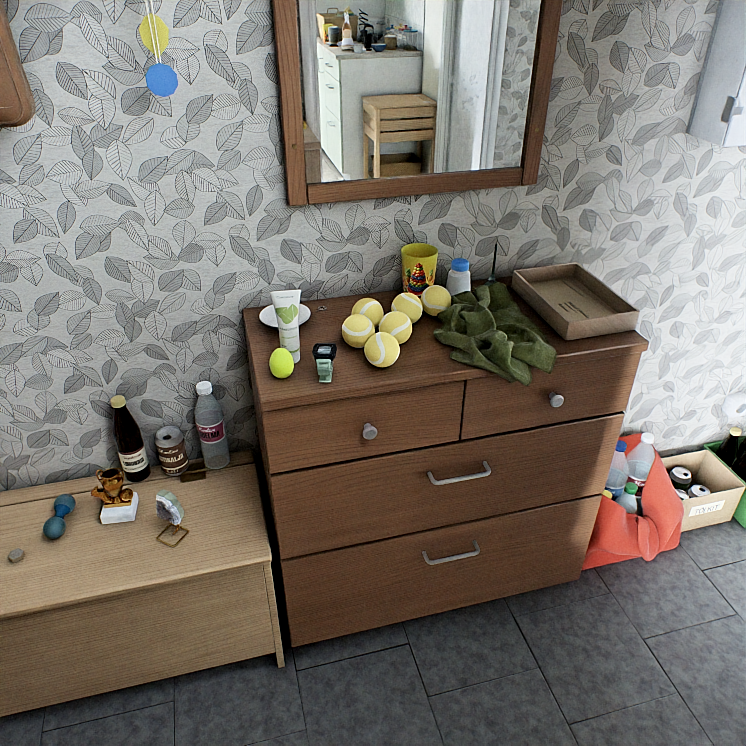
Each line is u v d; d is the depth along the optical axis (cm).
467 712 152.7
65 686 144.5
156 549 136.8
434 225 144.1
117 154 119.1
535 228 151.4
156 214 126.9
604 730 149.1
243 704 154.3
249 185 128.5
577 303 142.6
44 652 136.7
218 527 141.9
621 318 131.9
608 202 152.7
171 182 124.3
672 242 164.3
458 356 124.5
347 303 144.7
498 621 173.2
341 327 135.8
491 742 146.9
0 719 151.0
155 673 150.3
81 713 152.3
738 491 194.9
